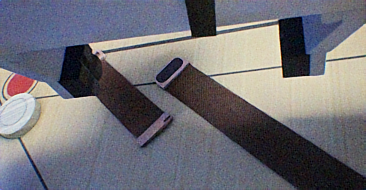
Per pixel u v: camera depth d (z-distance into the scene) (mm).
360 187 166
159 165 210
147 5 104
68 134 247
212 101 218
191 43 249
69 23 112
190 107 221
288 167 182
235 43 235
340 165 174
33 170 241
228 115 209
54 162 239
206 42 245
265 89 210
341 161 176
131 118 233
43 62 156
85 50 164
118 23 111
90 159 229
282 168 183
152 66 251
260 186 183
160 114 227
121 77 256
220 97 218
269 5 102
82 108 254
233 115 208
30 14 110
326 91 197
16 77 298
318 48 133
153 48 260
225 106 213
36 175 238
